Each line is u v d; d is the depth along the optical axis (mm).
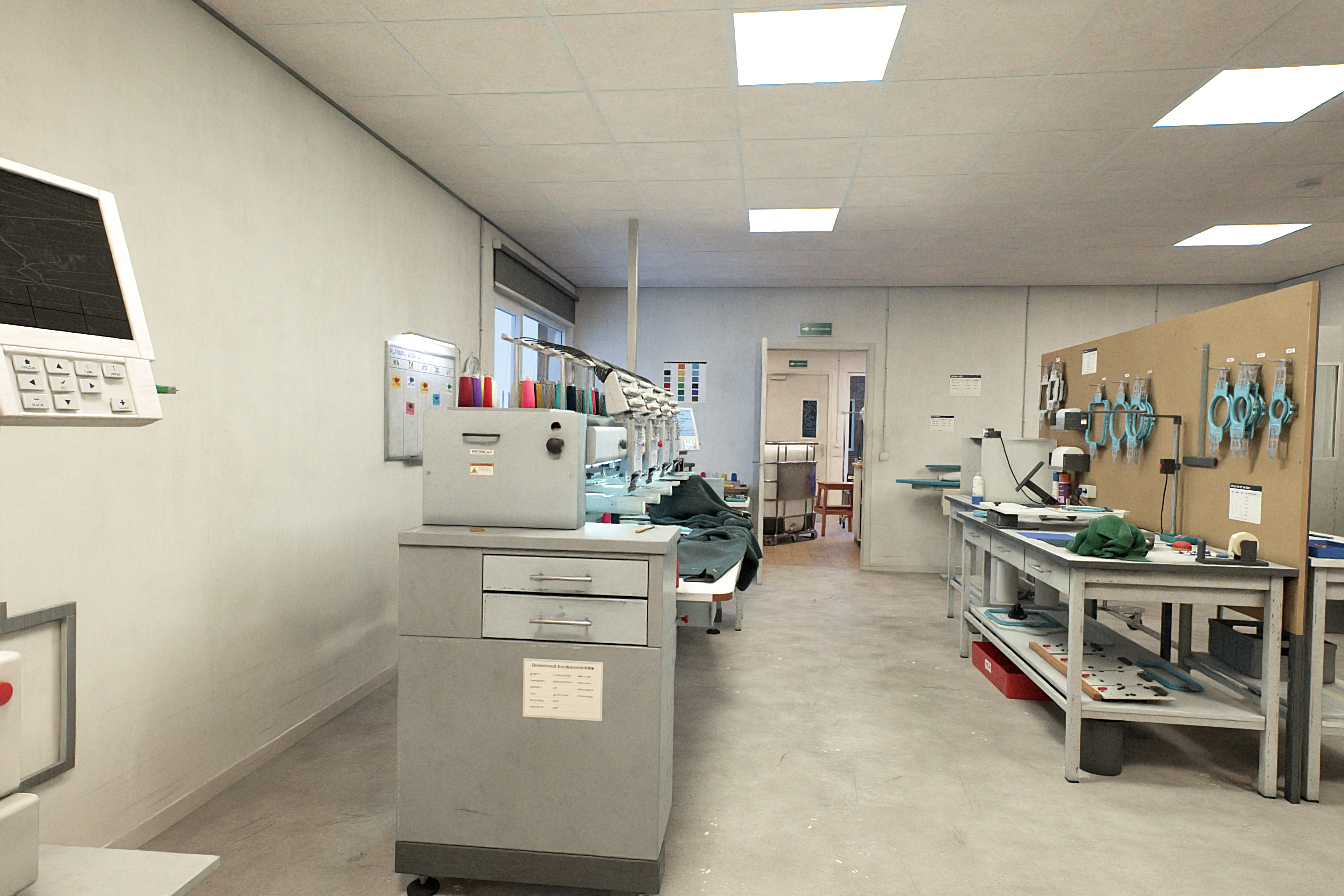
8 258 803
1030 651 3875
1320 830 2825
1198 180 4386
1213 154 3984
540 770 2219
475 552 2221
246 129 2991
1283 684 3410
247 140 2998
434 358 4657
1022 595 5108
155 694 2610
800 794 2974
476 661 2231
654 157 4126
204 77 2773
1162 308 7414
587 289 8029
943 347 7647
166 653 2651
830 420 13301
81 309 861
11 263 804
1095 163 4126
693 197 4822
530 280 6468
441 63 3113
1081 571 3107
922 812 2859
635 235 5346
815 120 3601
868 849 2599
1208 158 4041
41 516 2191
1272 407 3116
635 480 3126
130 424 898
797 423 13382
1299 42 2867
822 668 4543
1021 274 6989
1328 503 5655
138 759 2550
